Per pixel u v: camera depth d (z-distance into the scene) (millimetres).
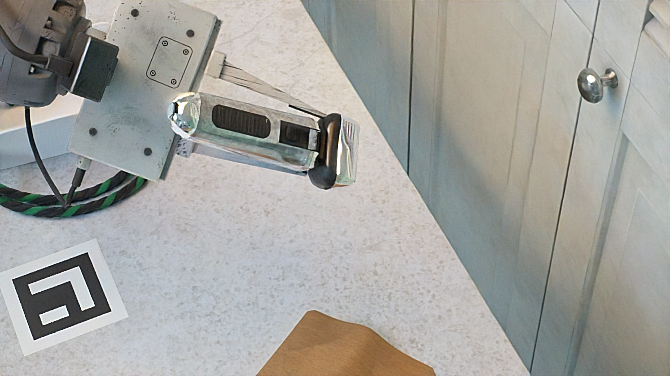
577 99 1317
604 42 1221
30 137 1049
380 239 1252
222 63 1006
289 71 1393
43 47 965
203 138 953
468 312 1198
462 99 1625
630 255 1328
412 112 1823
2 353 1182
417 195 1284
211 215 1275
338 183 1009
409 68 1771
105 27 1348
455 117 1671
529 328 1678
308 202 1282
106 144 1000
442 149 1778
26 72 966
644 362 1386
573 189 1401
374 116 2007
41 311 1209
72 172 1313
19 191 1279
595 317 1479
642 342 1373
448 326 1189
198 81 1013
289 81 1384
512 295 1695
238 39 1425
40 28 960
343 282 1222
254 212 1276
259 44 1420
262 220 1270
